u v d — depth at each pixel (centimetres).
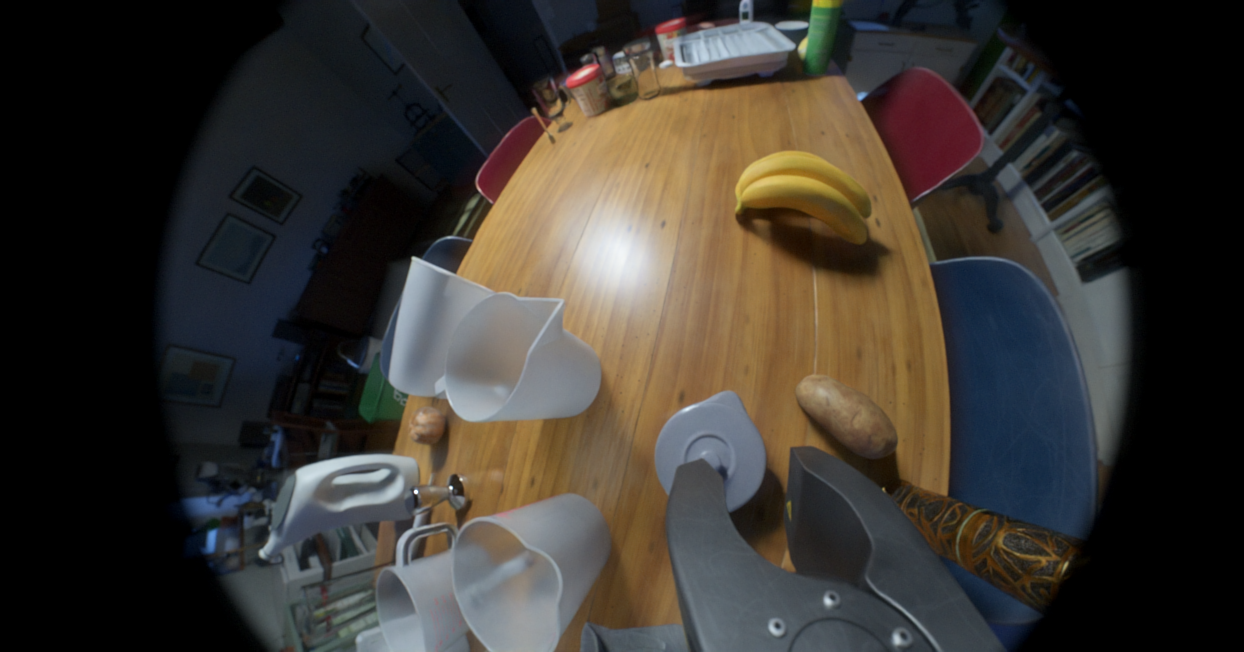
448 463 32.4
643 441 25.4
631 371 28.5
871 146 28.7
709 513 7.4
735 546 5.8
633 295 32.0
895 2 69.4
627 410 27.1
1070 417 9.0
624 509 23.3
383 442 153.4
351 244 184.0
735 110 40.9
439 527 23.4
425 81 117.4
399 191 222.7
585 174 46.3
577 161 49.6
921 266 21.3
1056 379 10.9
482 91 165.3
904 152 38.5
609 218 38.7
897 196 24.8
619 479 24.6
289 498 15.2
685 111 45.5
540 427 29.6
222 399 92.6
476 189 247.6
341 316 183.1
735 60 39.7
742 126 38.4
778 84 41.2
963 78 84.8
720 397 20.2
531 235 44.2
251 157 93.4
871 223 25.1
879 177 26.6
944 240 79.8
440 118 172.6
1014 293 15.5
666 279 31.3
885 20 76.8
